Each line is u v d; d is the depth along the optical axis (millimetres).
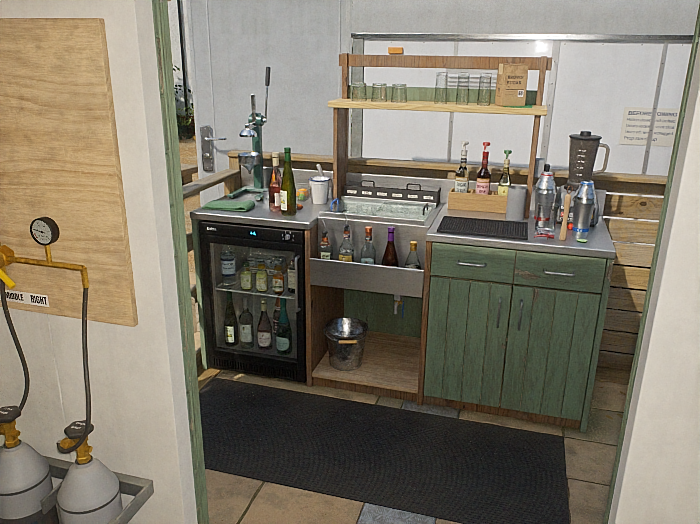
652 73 3374
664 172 3513
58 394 1574
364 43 3759
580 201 2660
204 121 3832
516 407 2917
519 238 2700
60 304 1449
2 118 1327
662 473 1177
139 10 1197
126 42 1210
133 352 1458
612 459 2691
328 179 3234
